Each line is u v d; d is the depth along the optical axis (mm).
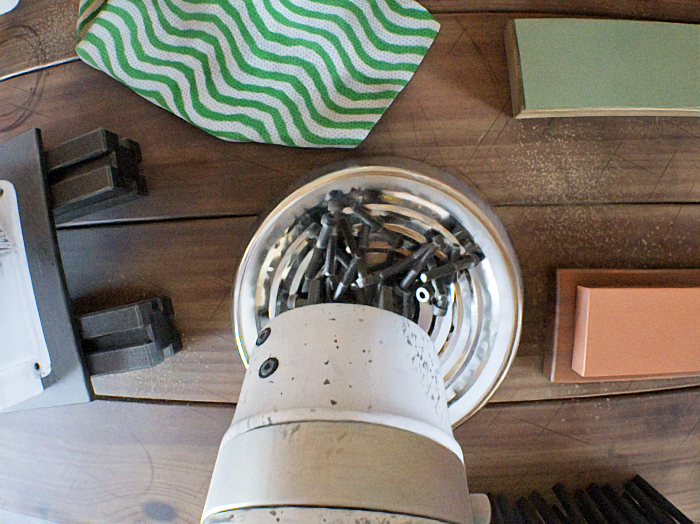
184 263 250
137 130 248
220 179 245
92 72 249
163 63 229
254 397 114
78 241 256
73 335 211
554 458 235
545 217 228
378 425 89
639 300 196
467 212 202
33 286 211
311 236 203
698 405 224
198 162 245
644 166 220
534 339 232
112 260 255
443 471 89
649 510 198
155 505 263
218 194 245
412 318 231
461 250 212
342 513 72
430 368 129
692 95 199
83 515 270
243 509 80
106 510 268
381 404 107
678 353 195
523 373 234
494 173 229
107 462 265
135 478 263
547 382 233
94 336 215
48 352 213
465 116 229
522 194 228
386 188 207
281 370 118
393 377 116
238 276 215
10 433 273
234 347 250
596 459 233
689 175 218
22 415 270
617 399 229
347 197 212
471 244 208
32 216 209
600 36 202
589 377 215
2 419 273
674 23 197
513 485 239
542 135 225
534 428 235
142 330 219
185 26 227
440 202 205
